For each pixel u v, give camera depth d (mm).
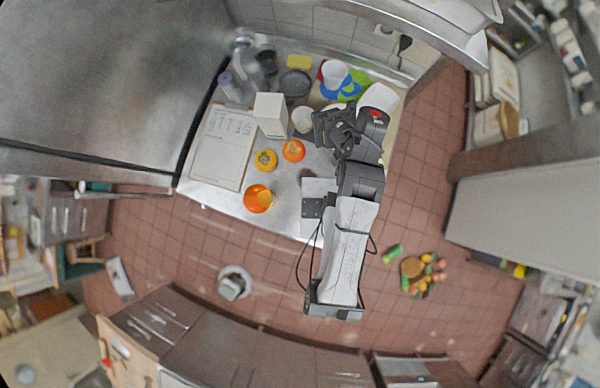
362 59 635
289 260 1557
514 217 811
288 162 678
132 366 640
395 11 224
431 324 1523
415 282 1412
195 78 573
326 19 525
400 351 1514
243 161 674
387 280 1546
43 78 113
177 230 1568
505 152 910
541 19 529
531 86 956
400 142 1587
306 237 660
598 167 272
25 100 92
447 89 1606
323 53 675
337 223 333
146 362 644
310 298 296
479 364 1480
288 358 1167
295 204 673
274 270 1554
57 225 835
